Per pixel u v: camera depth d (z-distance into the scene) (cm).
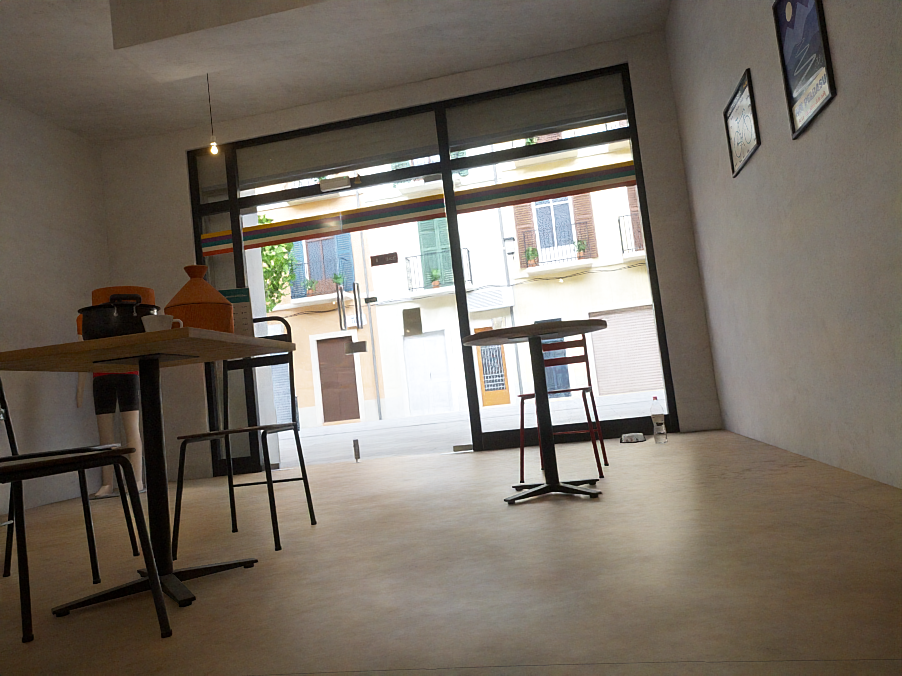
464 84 563.7
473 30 502.7
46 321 540.7
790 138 286.1
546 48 541.9
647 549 182.8
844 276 248.9
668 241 521.5
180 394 598.0
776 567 155.4
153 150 620.1
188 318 194.9
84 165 607.9
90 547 221.4
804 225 282.3
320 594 174.7
